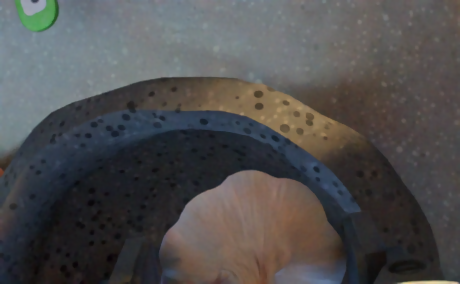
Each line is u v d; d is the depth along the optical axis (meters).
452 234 0.450
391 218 0.340
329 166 0.341
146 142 0.404
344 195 0.342
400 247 0.258
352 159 0.344
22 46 0.516
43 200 0.397
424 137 0.451
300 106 0.352
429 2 0.445
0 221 0.389
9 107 0.521
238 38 0.476
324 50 0.463
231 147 0.403
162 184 0.431
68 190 0.414
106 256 0.442
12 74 0.519
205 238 0.259
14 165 0.389
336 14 0.460
